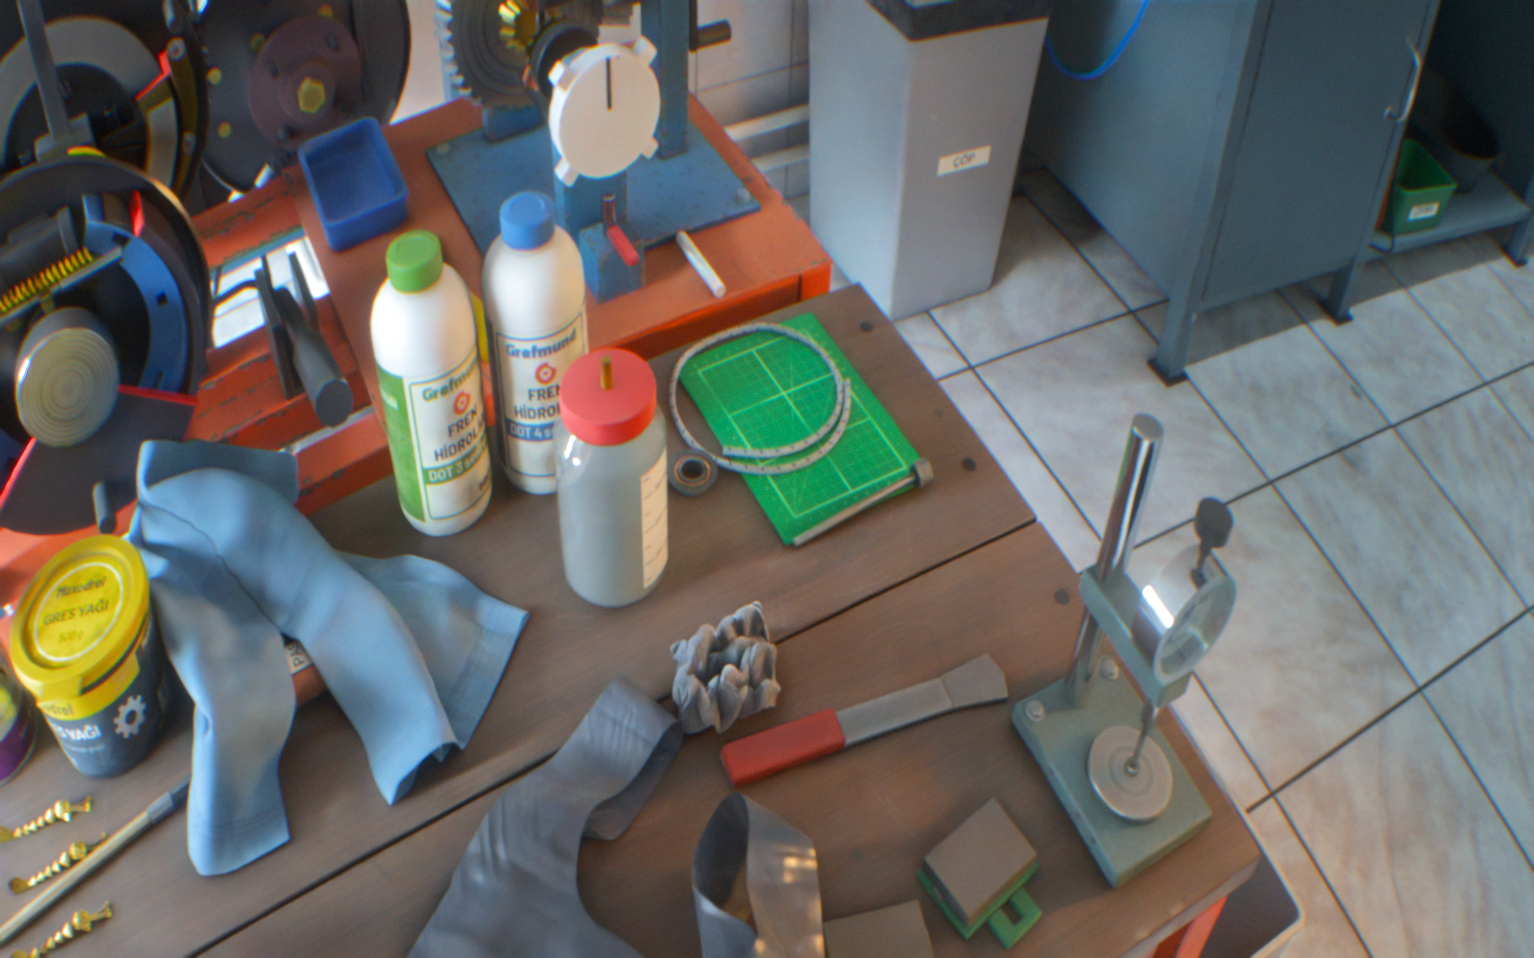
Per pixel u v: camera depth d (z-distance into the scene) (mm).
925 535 879
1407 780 1684
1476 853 1631
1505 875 1616
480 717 806
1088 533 1870
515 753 795
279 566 835
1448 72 2345
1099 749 776
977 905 732
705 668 796
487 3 942
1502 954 1558
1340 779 1681
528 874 730
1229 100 1643
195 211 1344
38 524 824
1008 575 865
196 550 865
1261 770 1683
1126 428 1983
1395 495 1956
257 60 1173
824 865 761
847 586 857
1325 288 2222
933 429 928
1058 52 1981
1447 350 2173
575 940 719
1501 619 1842
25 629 731
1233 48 1589
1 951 734
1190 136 1772
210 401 983
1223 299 1974
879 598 852
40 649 723
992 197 1964
